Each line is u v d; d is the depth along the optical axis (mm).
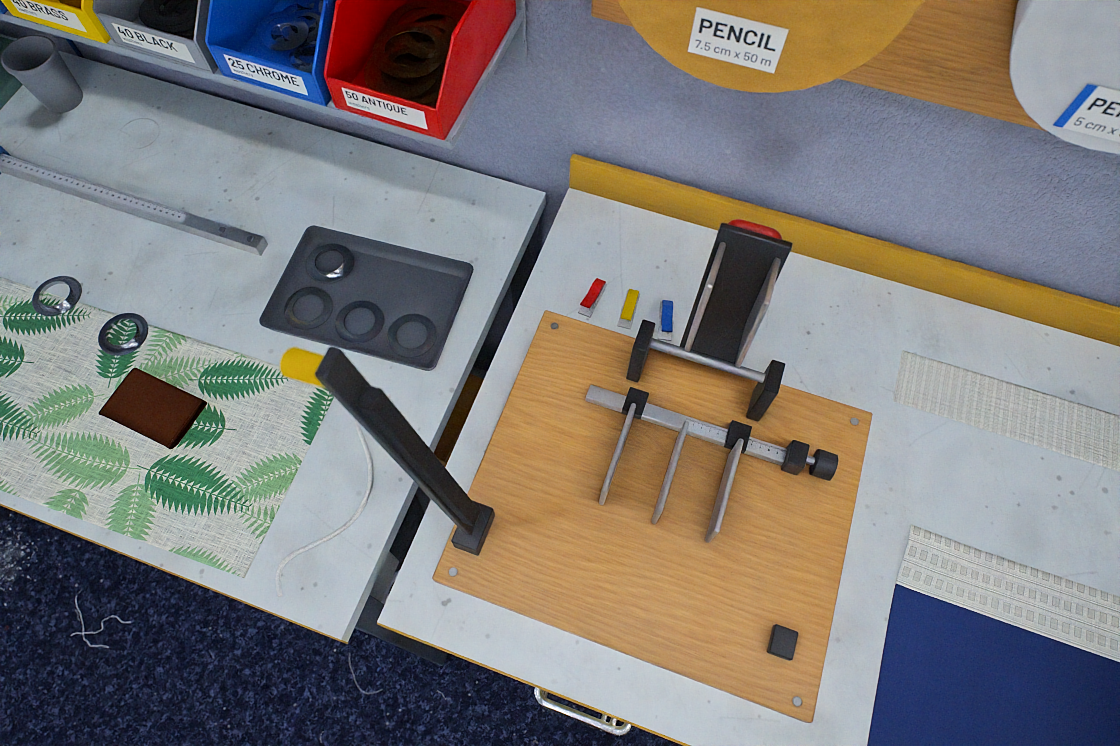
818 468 817
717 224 999
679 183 971
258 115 1151
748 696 749
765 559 807
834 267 987
